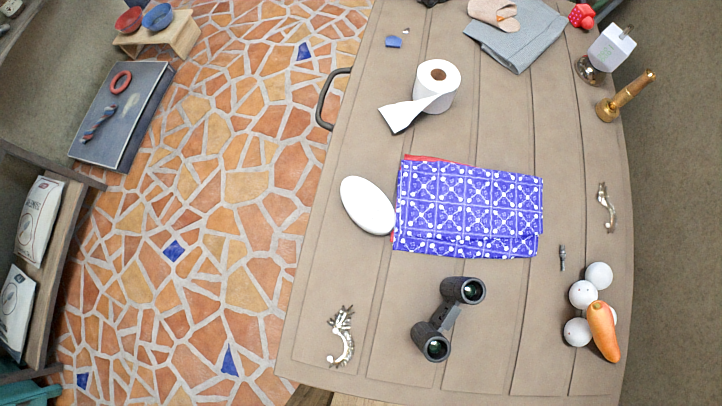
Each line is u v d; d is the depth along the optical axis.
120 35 1.086
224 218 0.968
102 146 0.975
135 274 0.901
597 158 0.424
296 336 0.350
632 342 0.426
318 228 0.397
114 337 0.824
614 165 0.420
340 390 0.332
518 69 0.460
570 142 0.432
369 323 0.359
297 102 1.104
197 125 1.086
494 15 0.482
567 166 0.419
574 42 0.506
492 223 0.380
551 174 0.415
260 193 0.994
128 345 0.818
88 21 0.923
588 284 0.329
